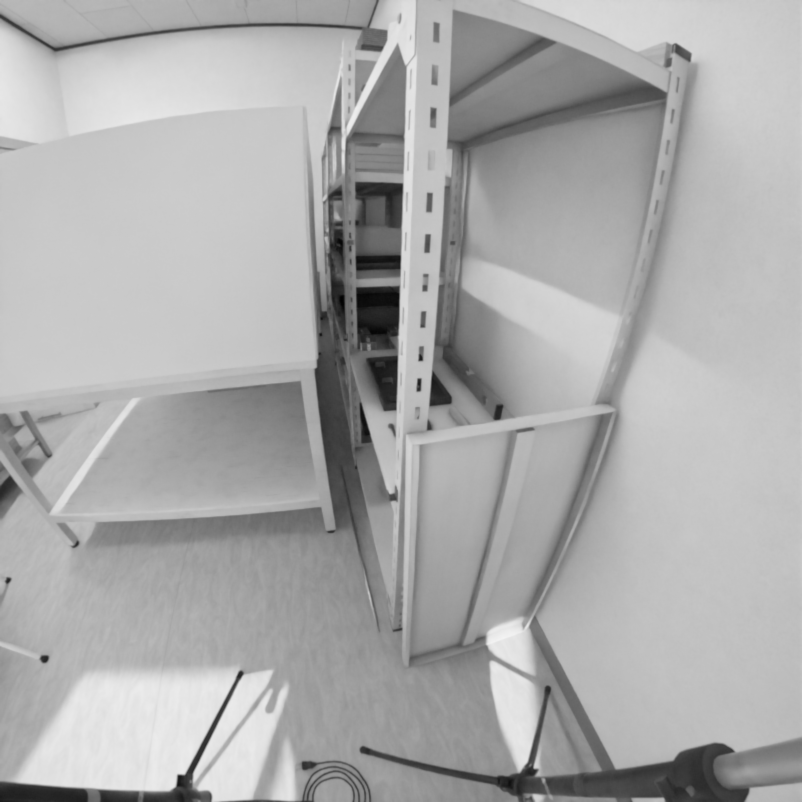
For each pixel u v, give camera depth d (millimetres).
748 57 234
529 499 677
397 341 1583
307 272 773
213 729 528
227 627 929
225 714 693
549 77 425
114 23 1554
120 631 835
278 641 913
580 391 723
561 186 664
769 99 232
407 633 753
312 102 2550
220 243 685
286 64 2296
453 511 629
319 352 2837
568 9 466
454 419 972
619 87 399
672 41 314
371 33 856
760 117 250
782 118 227
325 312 3727
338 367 2391
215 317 771
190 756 578
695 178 365
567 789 267
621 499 611
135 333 731
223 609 983
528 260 850
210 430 1508
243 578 1101
